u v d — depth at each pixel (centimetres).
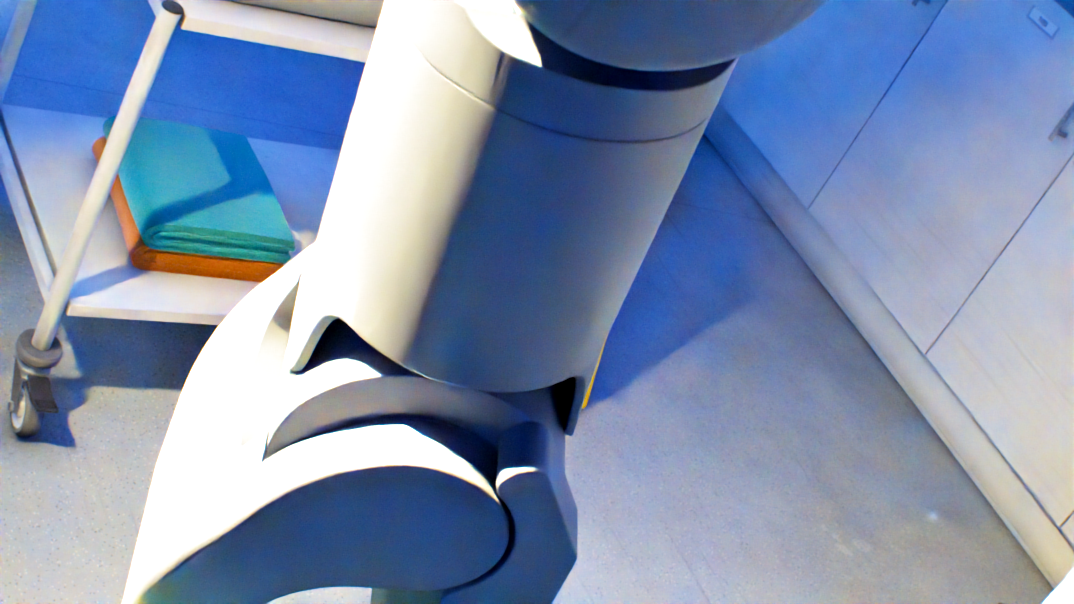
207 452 34.1
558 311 28.7
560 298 28.4
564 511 31.2
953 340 313.1
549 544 31.6
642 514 244.8
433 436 30.6
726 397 288.6
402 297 28.6
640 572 232.4
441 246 27.5
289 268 36.9
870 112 338.2
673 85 25.5
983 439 311.7
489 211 26.8
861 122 340.1
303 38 173.0
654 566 235.3
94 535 183.2
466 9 24.7
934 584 272.0
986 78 312.5
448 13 25.0
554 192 26.4
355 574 32.5
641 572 232.5
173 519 33.6
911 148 327.5
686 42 24.0
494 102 25.4
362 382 30.3
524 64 24.7
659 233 331.1
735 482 266.3
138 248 193.3
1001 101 308.8
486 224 26.9
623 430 261.8
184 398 38.2
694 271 324.8
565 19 23.3
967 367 309.4
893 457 303.0
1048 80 299.5
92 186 173.8
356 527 31.4
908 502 291.4
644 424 266.7
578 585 222.6
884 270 330.4
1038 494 291.6
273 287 36.9
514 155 25.9
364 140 28.0
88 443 195.3
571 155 25.8
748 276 336.4
